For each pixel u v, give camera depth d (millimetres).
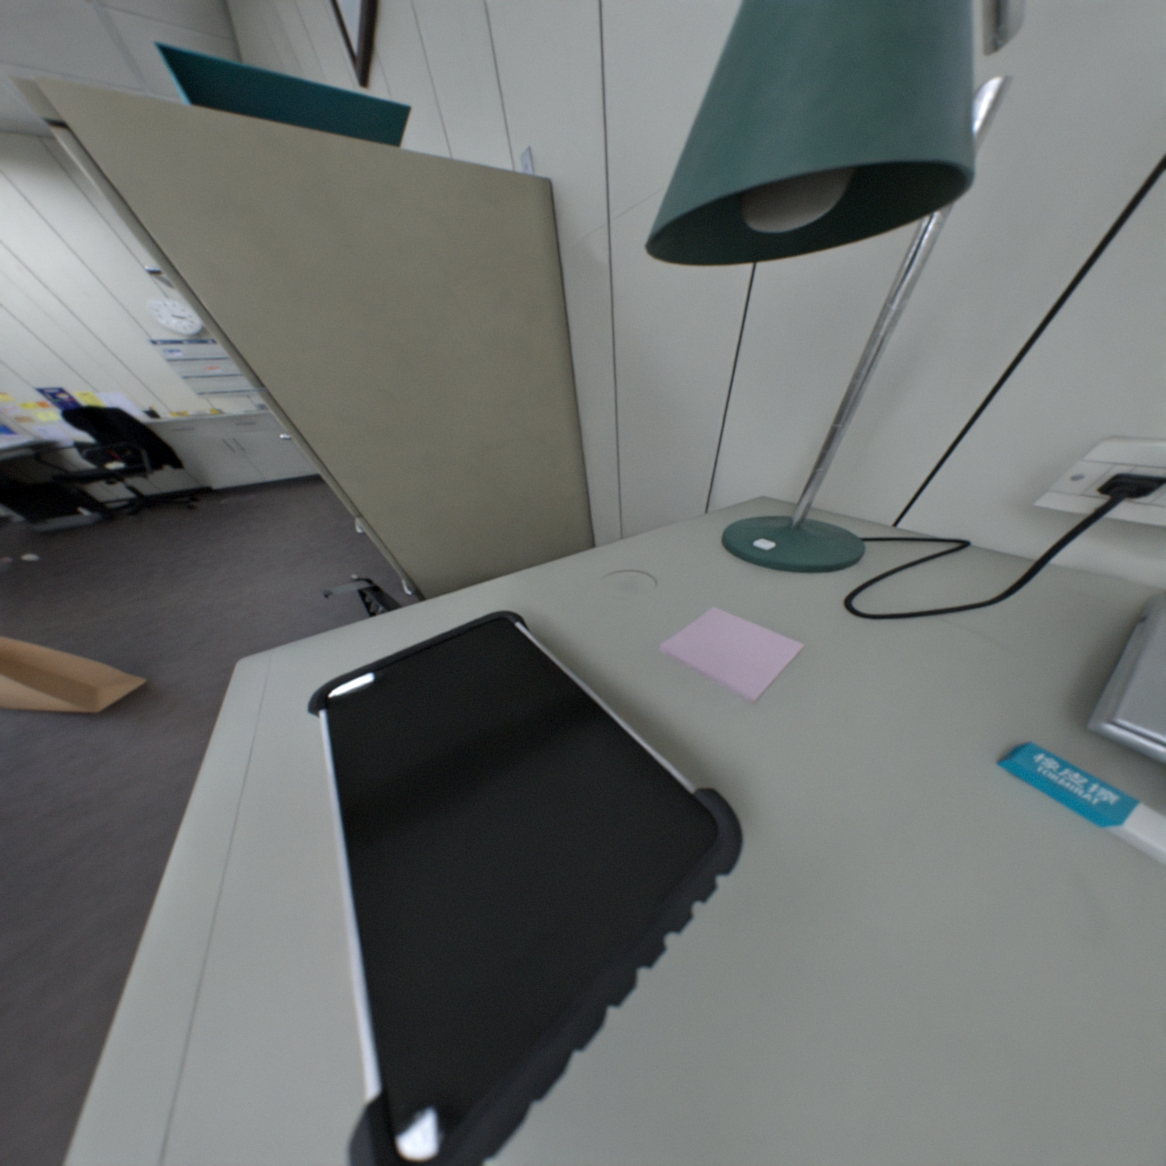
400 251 530
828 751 183
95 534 2447
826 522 441
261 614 1419
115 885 643
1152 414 251
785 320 404
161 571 1840
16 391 2486
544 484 931
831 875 139
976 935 122
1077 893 130
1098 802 148
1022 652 234
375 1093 86
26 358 2426
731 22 319
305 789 181
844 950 121
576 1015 93
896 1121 93
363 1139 79
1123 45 200
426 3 590
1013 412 302
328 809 172
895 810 157
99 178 387
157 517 2726
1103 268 238
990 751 178
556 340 723
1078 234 239
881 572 331
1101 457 258
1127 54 201
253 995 120
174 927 136
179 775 826
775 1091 98
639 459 757
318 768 191
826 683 221
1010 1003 109
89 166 380
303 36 1014
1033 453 305
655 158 428
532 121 541
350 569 1731
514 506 926
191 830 167
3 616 1525
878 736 188
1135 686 170
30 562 2058
